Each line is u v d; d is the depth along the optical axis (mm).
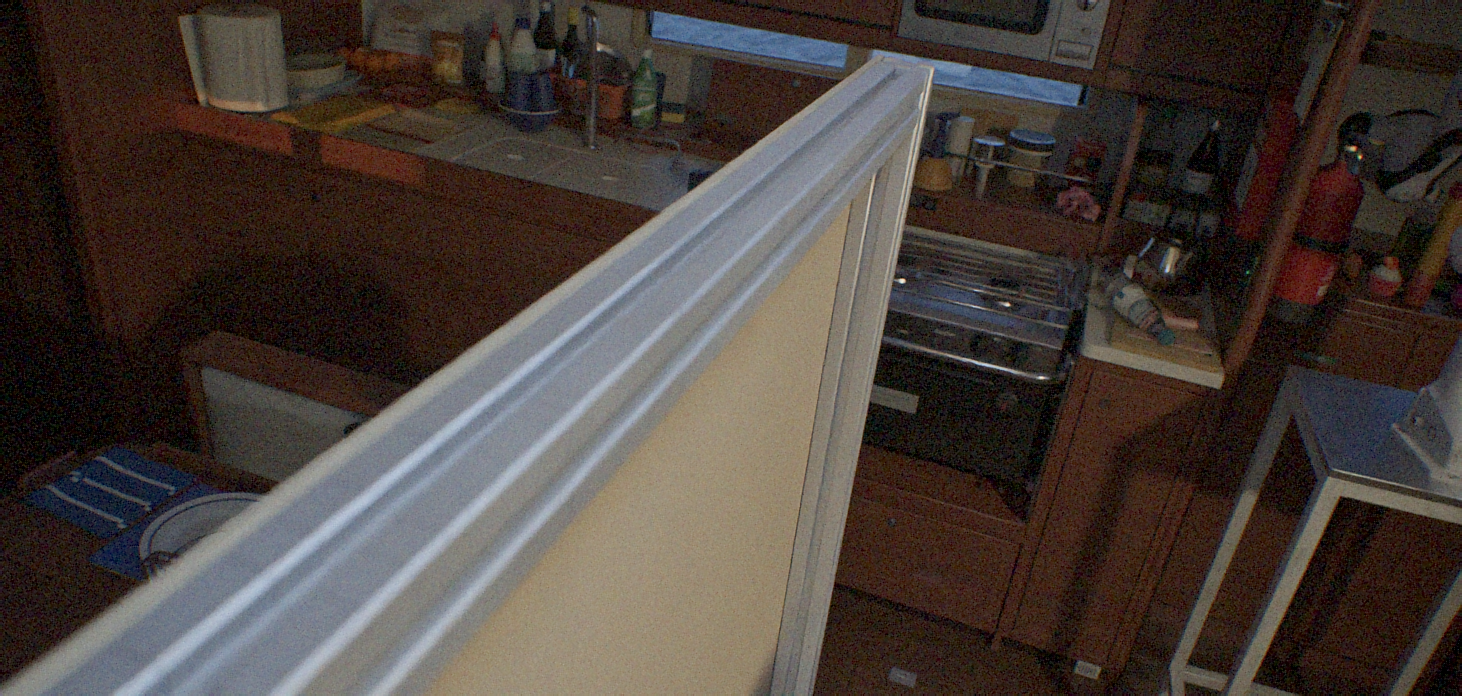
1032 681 2434
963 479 2497
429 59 3136
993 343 2239
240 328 2963
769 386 701
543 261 2494
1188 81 2415
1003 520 2348
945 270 2488
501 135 2775
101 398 2888
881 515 2460
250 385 1863
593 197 2366
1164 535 2243
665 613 593
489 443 271
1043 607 2411
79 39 2380
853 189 594
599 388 303
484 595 263
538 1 3096
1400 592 2366
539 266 2504
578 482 304
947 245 2663
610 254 392
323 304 2809
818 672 2389
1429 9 2458
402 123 2758
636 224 2351
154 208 2710
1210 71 2389
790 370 755
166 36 2605
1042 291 2301
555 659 440
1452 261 1556
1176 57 2402
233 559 222
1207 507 2447
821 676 2379
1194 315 2245
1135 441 2158
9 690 186
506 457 266
